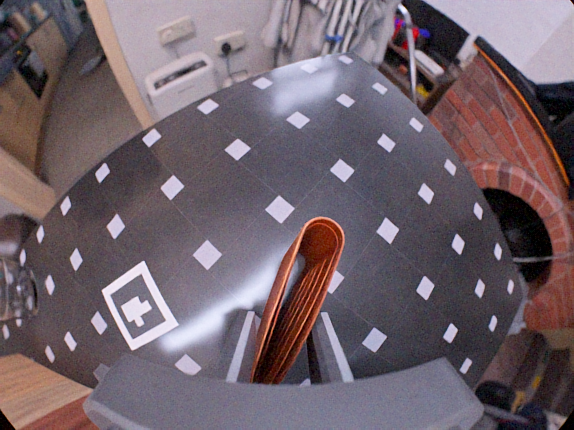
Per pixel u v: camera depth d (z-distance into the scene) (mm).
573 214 327
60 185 951
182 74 717
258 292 178
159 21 557
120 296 159
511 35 450
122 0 349
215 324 165
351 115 251
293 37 674
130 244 177
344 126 244
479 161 877
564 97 229
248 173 212
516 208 1011
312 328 91
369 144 239
